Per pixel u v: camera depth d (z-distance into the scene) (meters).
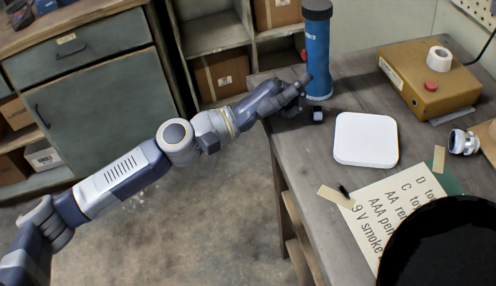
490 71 0.662
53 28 1.054
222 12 1.826
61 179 1.651
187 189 1.661
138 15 1.136
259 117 0.588
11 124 1.455
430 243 0.444
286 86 0.585
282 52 2.115
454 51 0.724
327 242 0.476
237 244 1.445
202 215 1.558
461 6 0.671
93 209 0.538
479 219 0.449
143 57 1.265
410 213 0.478
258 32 1.644
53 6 1.137
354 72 0.705
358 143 0.568
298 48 2.064
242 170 1.697
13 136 1.466
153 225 1.549
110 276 1.393
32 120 1.494
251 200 1.580
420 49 0.659
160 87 1.387
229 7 1.831
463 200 0.477
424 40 0.679
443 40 0.756
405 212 0.486
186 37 1.699
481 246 0.421
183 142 0.563
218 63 1.719
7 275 0.331
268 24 1.623
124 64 1.262
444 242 0.440
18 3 1.078
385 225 0.478
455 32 0.747
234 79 1.821
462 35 0.724
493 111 0.588
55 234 0.532
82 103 1.329
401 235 0.461
